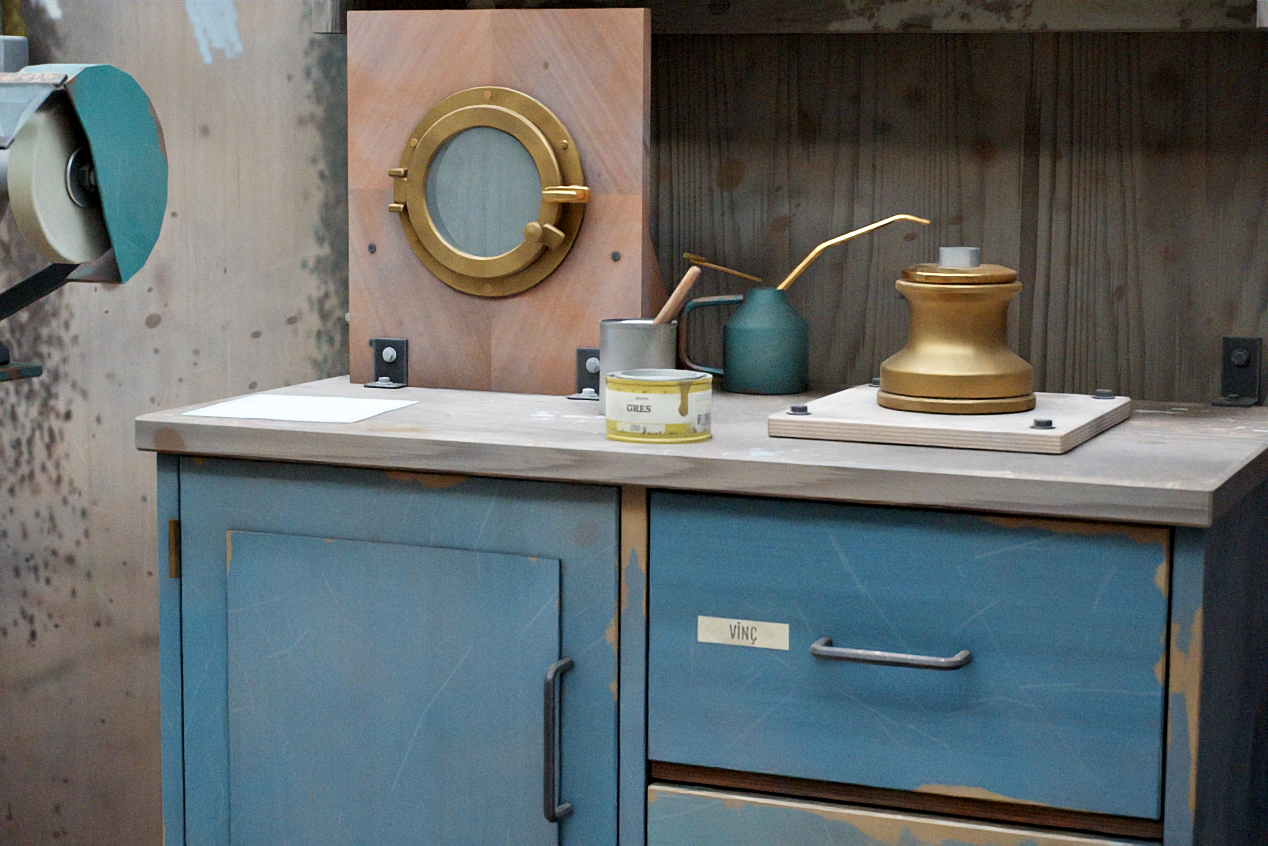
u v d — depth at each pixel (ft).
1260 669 6.754
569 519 6.435
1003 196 7.615
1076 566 5.921
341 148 8.499
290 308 8.655
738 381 7.489
